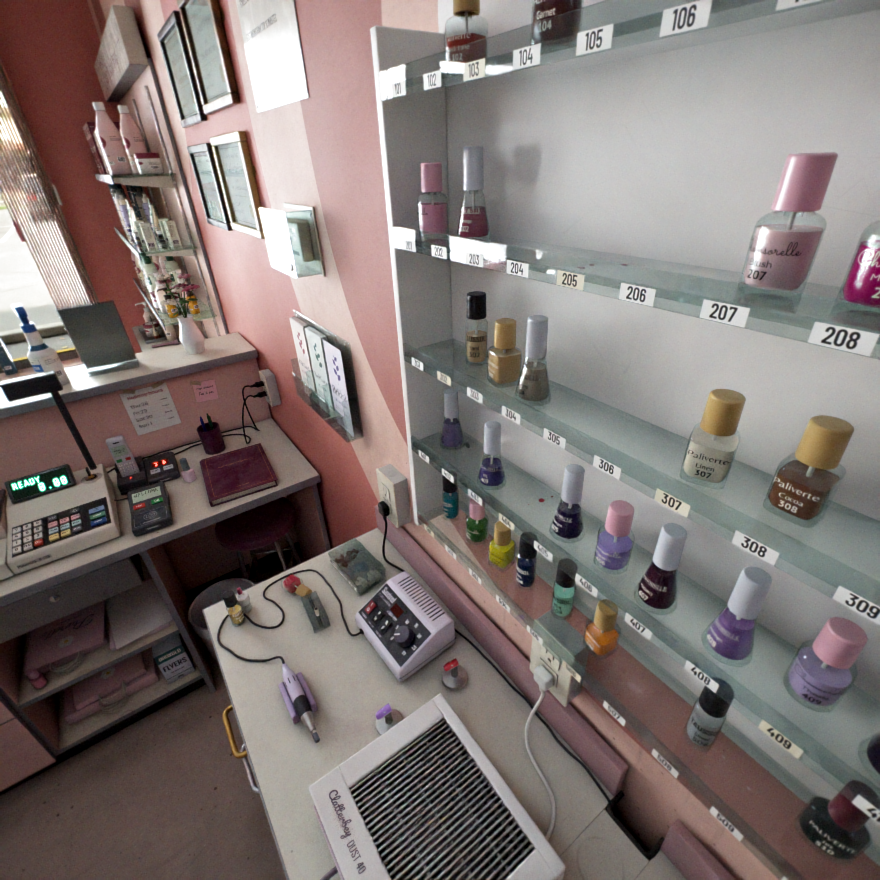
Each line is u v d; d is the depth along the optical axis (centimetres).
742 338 33.2
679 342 37.1
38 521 126.7
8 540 122.7
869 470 29.6
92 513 130.1
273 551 203.8
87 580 124.9
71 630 148.2
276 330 142.0
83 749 154.4
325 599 97.3
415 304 57.4
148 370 156.7
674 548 37.4
